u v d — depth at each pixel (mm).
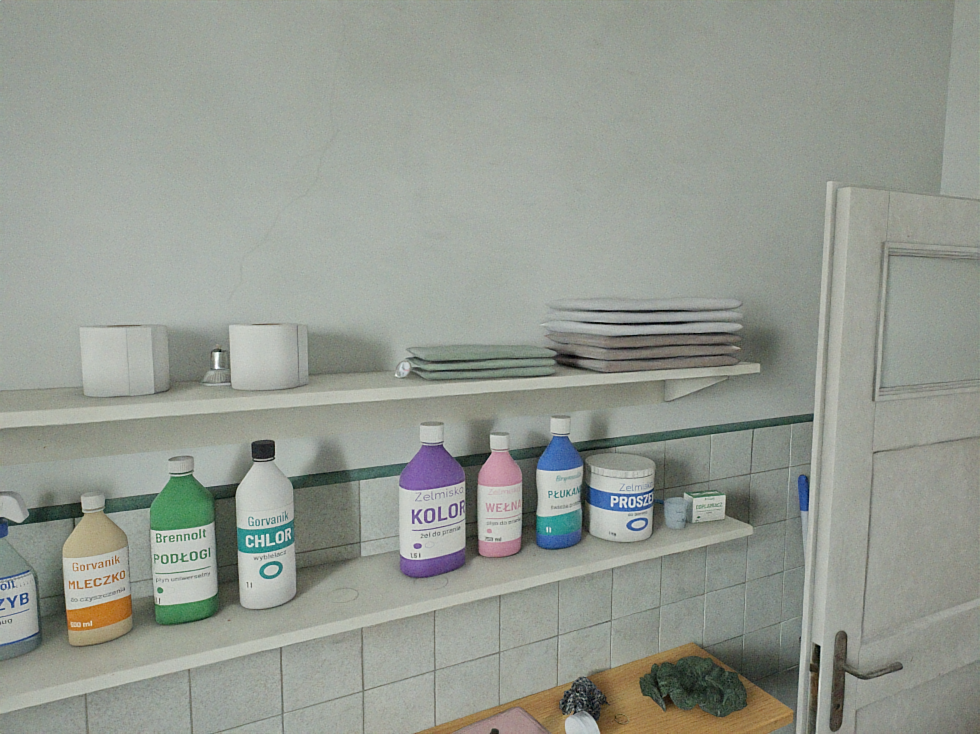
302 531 1126
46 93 908
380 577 1090
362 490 1170
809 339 1714
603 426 1421
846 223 1228
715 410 1577
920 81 1831
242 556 967
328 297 1117
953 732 1585
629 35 1356
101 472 983
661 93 1409
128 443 988
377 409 1167
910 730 1503
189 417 1024
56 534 957
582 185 1337
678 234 1469
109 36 935
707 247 1514
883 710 1449
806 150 1640
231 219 1034
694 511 1353
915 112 1834
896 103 1790
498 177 1246
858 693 1380
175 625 929
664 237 1451
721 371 1256
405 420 1195
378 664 1217
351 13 1090
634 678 1445
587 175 1340
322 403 901
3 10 877
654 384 1467
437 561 1091
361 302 1144
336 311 1125
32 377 931
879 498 1369
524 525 1340
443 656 1280
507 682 1358
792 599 1771
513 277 1282
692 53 1438
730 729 1275
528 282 1299
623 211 1391
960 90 1866
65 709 983
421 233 1184
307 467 1128
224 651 871
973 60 1832
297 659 1144
